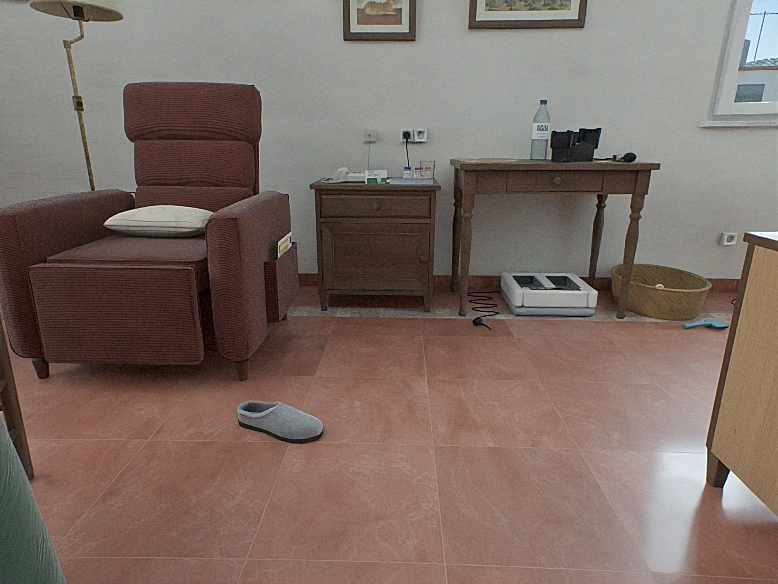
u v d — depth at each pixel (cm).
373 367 185.3
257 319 171.7
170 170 211.2
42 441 140.6
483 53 251.5
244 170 211.9
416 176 250.4
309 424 139.7
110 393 166.3
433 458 132.7
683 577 98.3
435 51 251.9
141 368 184.2
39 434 143.8
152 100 208.4
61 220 174.3
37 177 276.2
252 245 164.9
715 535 108.7
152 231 181.5
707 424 150.3
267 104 261.5
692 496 120.2
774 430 102.4
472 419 151.3
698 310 237.4
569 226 274.6
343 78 256.7
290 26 250.8
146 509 114.8
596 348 203.7
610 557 102.4
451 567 99.4
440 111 259.8
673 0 242.9
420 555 102.2
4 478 49.5
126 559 101.5
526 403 160.7
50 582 55.0
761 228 272.0
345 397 163.7
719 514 114.7
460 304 238.6
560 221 274.0
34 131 269.3
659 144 261.3
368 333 217.9
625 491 121.3
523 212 273.2
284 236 207.8
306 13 248.9
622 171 218.7
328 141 265.7
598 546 105.1
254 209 172.1
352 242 236.6
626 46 248.9
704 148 261.3
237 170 211.2
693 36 246.9
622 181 219.9
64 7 210.2
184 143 210.8
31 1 201.4
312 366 186.0
